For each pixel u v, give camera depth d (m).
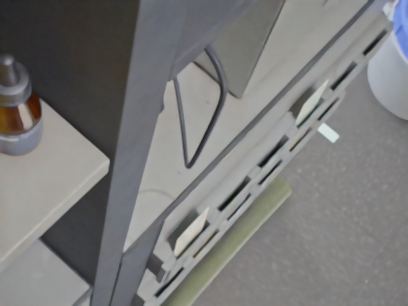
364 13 0.916
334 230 1.696
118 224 0.566
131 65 0.323
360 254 1.682
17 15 0.369
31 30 0.370
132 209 0.570
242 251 1.635
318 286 1.631
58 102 0.415
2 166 0.402
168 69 0.375
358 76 1.892
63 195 0.401
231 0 0.402
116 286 0.824
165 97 0.782
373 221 1.723
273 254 1.645
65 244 0.650
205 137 0.512
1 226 0.388
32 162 0.406
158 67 0.358
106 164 0.416
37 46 0.379
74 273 0.685
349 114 1.838
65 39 0.349
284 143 0.977
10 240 0.385
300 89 0.916
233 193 0.960
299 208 1.704
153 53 0.336
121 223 0.574
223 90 0.438
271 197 1.642
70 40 0.346
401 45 1.666
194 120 0.776
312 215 1.702
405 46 1.653
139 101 0.373
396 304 1.645
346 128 1.819
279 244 1.657
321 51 0.845
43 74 0.400
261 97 0.803
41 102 0.422
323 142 1.790
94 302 0.768
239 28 0.698
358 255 1.680
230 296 1.586
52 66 0.384
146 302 1.046
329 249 1.673
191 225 0.832
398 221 1.735
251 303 1.588
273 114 0.867
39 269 0.681
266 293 1.603
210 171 0.790
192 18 0.393
